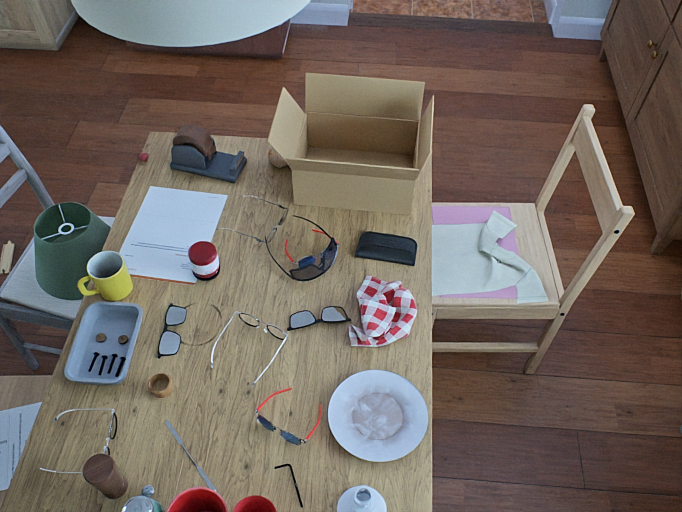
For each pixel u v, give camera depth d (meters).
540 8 3.623
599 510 1.918
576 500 1.936
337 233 1.619
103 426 1.296
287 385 1.358
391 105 1.670
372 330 1.380
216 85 3.166
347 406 1.317
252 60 3.296
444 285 1.877
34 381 1.661
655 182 2.494
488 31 3.471
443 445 2.041
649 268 2.486
